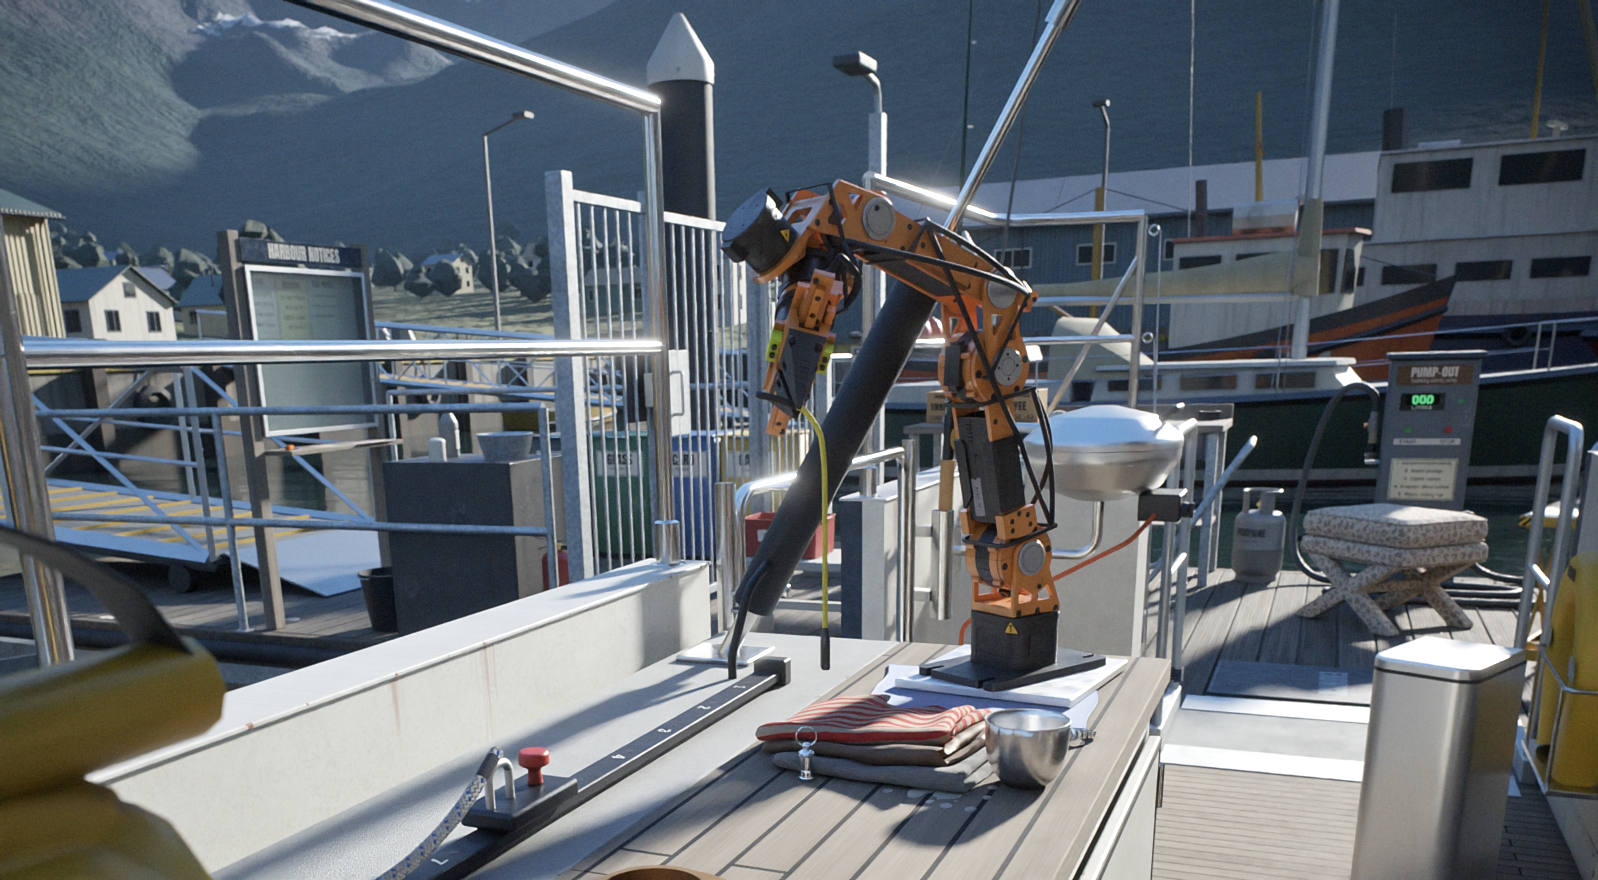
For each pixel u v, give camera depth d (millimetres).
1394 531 5569
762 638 1924
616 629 1789
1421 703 2814
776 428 1361
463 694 1479
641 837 1138
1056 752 1205
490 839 1087
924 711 1447
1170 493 3084
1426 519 5570
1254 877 3175
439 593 6071
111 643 6877
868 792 1236
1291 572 7326
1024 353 1488
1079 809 1174
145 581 8236
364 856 1113
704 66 8342
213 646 6577
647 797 1241
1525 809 3573
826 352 1289
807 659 1783
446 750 1459
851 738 1312
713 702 1496
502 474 5755
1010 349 1464
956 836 1118
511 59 1513
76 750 366
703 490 8168
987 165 1472
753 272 1343
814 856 1083
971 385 1470
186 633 6689
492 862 1091
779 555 1700
